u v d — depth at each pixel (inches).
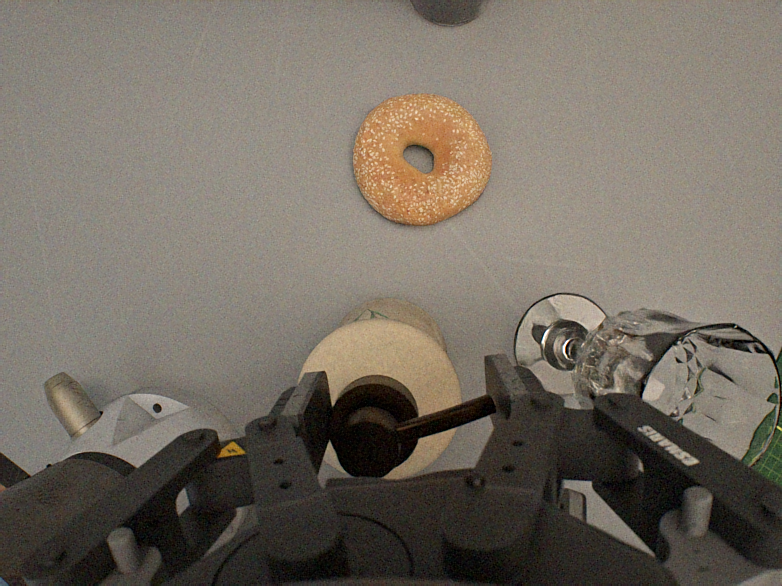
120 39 12.33
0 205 12.59
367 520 3.15
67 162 12.47
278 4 12.13
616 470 4.18
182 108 12.29
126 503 3.47
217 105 12.25
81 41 12.39
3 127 12.55
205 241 12.34
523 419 4.24
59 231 12.52
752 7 11.56
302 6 12.11
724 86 11.67
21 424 12.71
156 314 12.44
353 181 12.15
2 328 12.67
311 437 5.27
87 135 12.43
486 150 11.17
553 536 2.74
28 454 12.72
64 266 12.53
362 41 12.06
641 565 2.36
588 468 4.28
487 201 12.02
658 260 11.87
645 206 11.85
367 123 11.21
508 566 2.35
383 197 11.20
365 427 5.32
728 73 11.66
